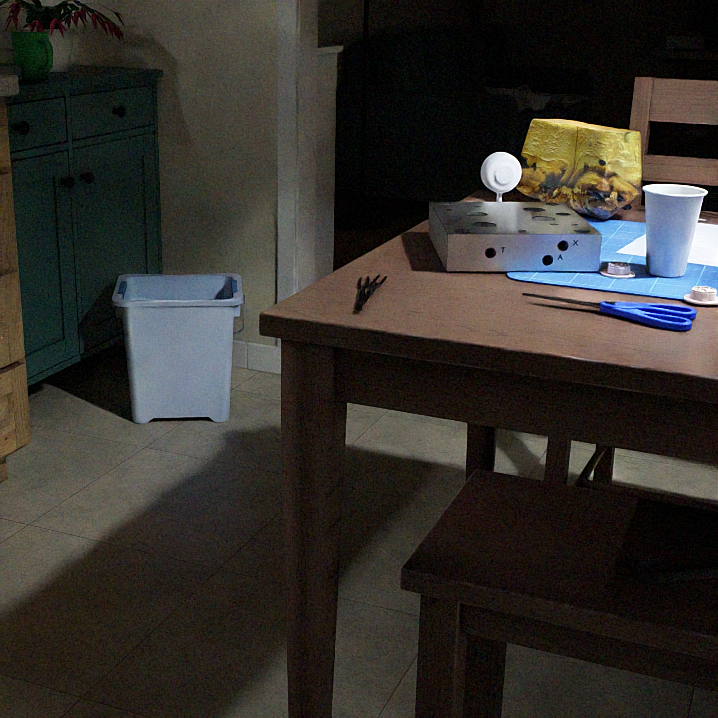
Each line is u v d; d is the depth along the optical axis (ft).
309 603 4.590
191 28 10.197
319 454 4.348
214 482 8.520
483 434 6.984
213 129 10.408
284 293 10.584
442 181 17.599
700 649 3.997
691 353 3.850
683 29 24.576
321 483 4.386
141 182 10.369
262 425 9.625
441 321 4.141
